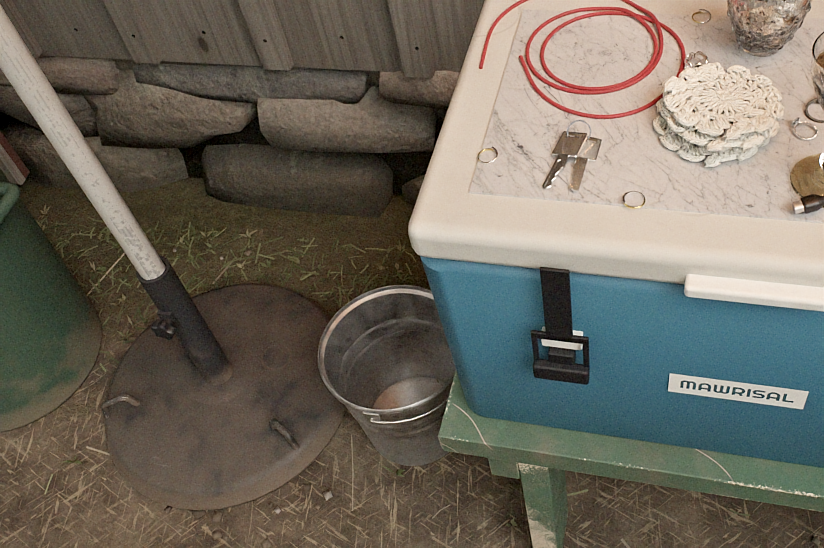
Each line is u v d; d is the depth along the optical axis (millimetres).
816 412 893
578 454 1037
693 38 915
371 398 1564
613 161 825
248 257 1836
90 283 1856
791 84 854
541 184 819
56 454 1609
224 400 1556
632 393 949
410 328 1499
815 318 771
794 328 790
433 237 813
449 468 1484
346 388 1459
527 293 845
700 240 757
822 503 978
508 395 1019
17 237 1470
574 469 1059
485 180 832
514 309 872
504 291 851
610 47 925
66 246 1933
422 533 1421
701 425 970
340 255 1808
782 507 1367
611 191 802
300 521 1463
